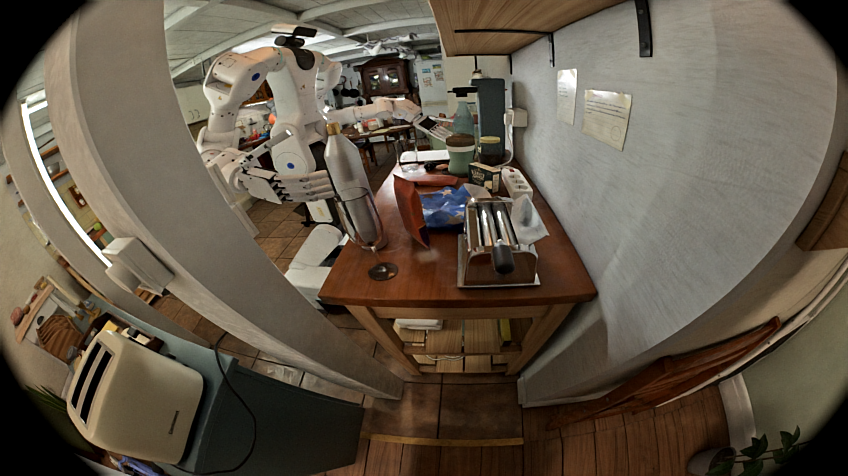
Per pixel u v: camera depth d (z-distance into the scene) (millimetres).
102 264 556
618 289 336
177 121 162
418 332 778
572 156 484
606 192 370
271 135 689
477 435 713
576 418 499
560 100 472
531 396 720
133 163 125
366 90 4278
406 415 821
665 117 195
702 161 162
